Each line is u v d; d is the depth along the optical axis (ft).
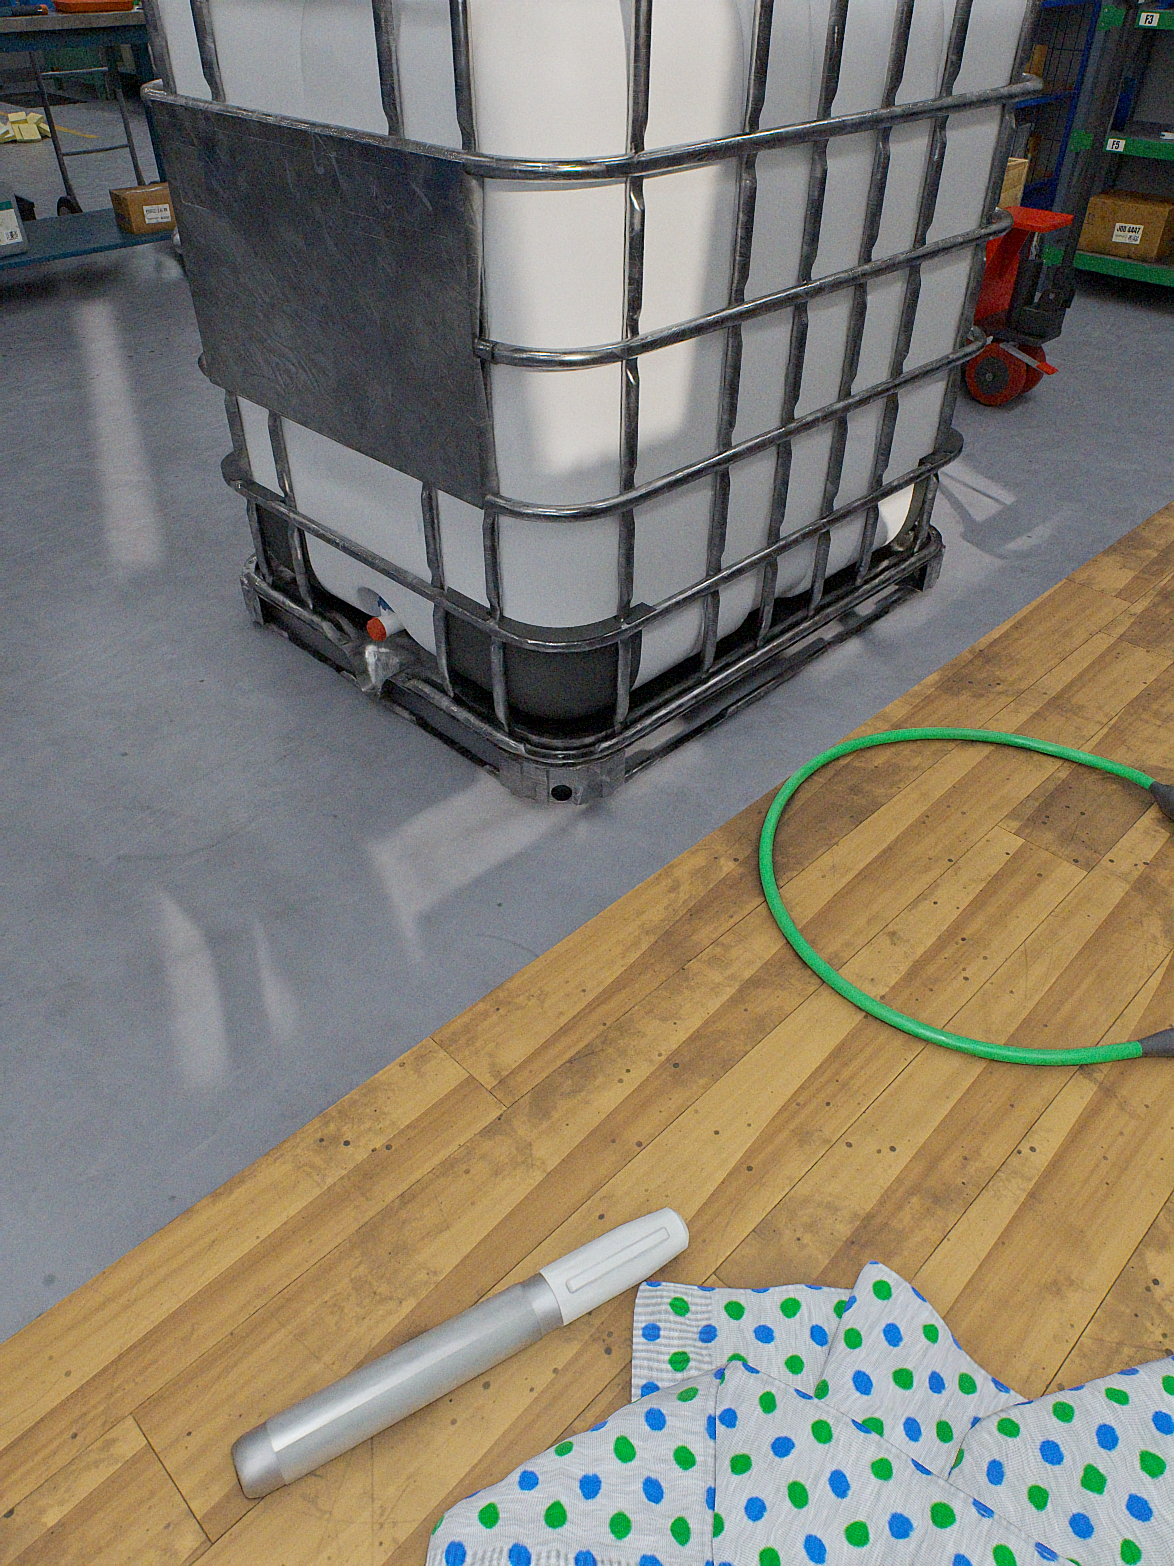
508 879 5.600
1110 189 13.845
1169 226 13.206
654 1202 1.157
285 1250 1.114
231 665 7.169
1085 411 10.835
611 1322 1.059
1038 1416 0.958
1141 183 14.128
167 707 6.791
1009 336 10.500
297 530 6.632
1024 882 1.538
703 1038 1.325
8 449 10.000
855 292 5.730
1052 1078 1.281
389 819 5.965
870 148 5.330
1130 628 2.082
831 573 7.111
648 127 4.274
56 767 6.316
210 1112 4.514
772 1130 1.225
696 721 6.691
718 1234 1.129
